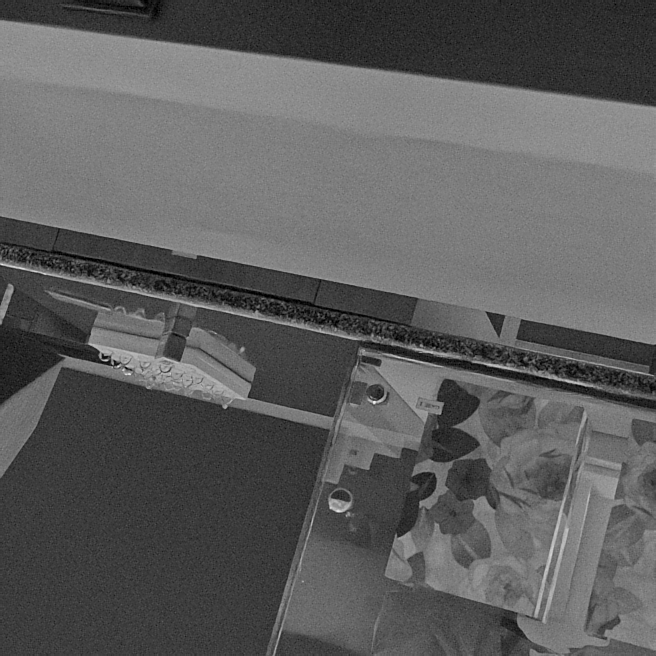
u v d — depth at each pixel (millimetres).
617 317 549
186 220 595
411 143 426
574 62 361
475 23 374
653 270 479
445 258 538
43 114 506
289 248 591
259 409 2409
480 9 375
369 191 484
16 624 2416
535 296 553
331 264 597
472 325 1750
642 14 360
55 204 635
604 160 395
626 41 359
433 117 400
